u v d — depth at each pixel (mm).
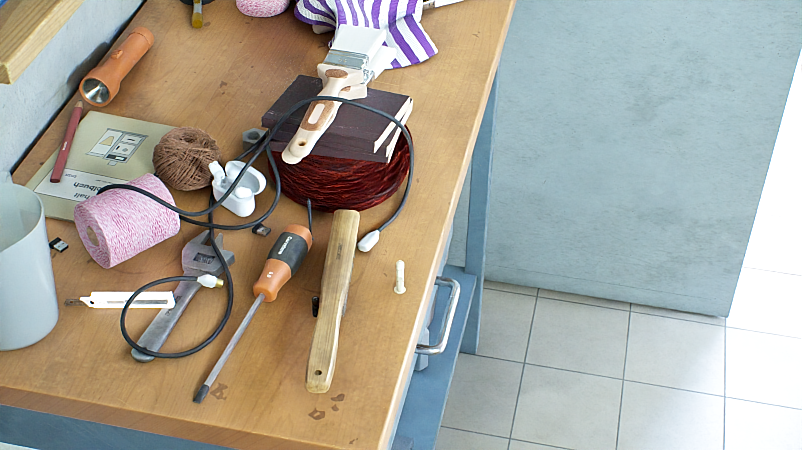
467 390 2314
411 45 1657
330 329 1193
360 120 1375
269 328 1255
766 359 2387
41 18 968
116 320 1261
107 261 1307
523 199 2384
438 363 2071
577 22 2100
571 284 2502
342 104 1402
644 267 2428
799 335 2441
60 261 1332
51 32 980
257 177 1375
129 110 1563
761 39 2042
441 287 2221
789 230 2700
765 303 2513
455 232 2480
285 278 1293
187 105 1573
